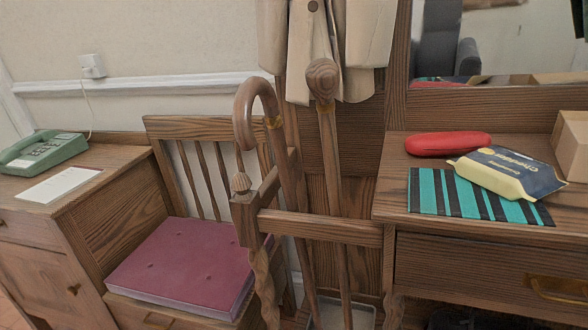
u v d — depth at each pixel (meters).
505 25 0.606
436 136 0.625
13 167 0.964
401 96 0.726
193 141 1.057
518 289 0.507
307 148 0.875
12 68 1.167
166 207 1.169
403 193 0.540
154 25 0.895
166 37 0.901
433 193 0.526
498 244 0.481
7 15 1.051
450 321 0.804
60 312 1.093
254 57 0.846
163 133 1.017
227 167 1.065
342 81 0.725
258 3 0.671
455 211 0.481
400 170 0.606
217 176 1.100
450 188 0.533
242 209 0.617
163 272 0.899
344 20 0.621
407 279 0.571
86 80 1.068
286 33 0.662
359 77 0.692
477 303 0.551
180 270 0.898
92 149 1.115
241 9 0.795
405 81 0.707
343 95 0.739
